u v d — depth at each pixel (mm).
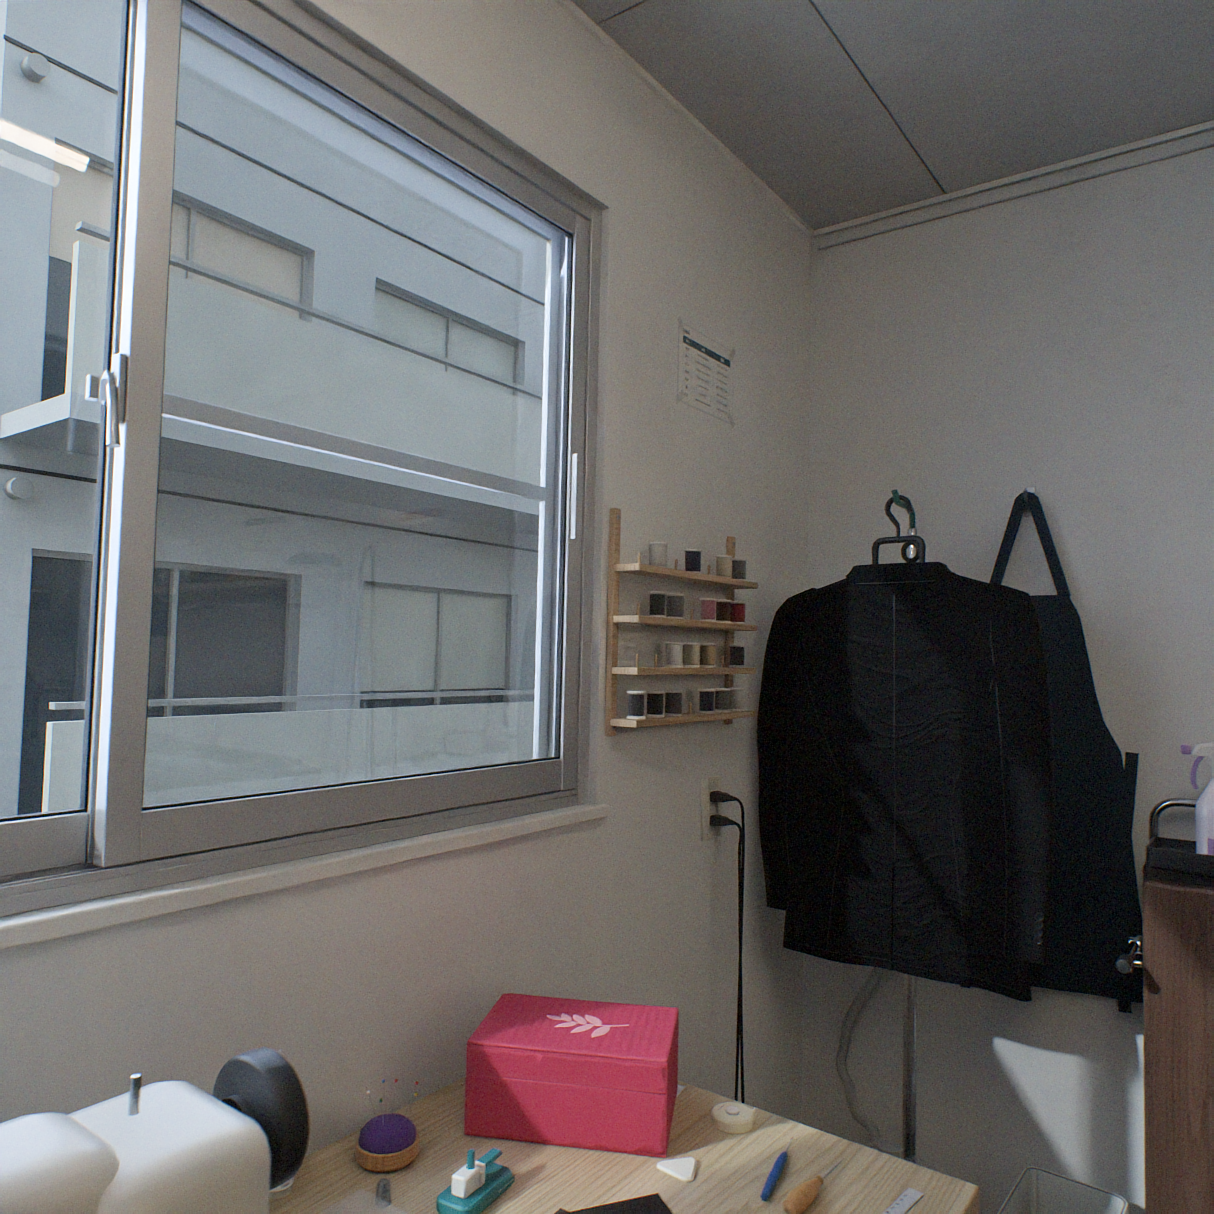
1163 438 1795
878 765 1768
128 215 951
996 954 1627
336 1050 1102
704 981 1805
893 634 1765
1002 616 1646
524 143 1402
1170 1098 1559
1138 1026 1764
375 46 1171
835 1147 1065
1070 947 1823
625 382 1612
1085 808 1821
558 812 1441
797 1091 2143
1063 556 1890
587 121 1533
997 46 1569
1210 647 1729
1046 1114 1851
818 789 1846
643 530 1652
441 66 1263
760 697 1942
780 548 2108
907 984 1807
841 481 2191
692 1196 962
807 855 1849
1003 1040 1907
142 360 944
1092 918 1806
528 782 1422
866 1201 961
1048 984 1843
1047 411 1925
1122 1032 1780
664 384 1716
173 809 966
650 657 1665
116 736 918
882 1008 2061
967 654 1679
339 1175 986
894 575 1762
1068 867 1830
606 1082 1047
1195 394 1767
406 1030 1190
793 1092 2126
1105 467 1853
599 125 1560
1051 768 1599
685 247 1784
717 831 1839
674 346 1746
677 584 1744
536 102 1426
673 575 1607
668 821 1707
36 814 895
